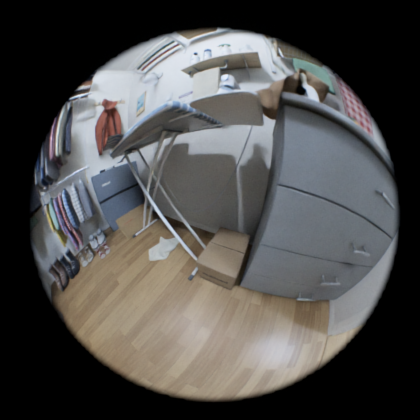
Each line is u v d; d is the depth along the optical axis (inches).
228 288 21.75
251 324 13.94
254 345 9.21
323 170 5.09
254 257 13.39
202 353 8.38
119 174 34.87
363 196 2.79
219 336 12.17
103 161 29.37
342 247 6.01
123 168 35.83
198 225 42.04
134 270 24.27
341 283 6.87
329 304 9.88
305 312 12.11
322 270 8.69
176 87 16.00
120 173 35.20
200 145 25.60
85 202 17.76
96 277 16.90
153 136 17.50
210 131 22.34
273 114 7.84
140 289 19.69
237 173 25.56
